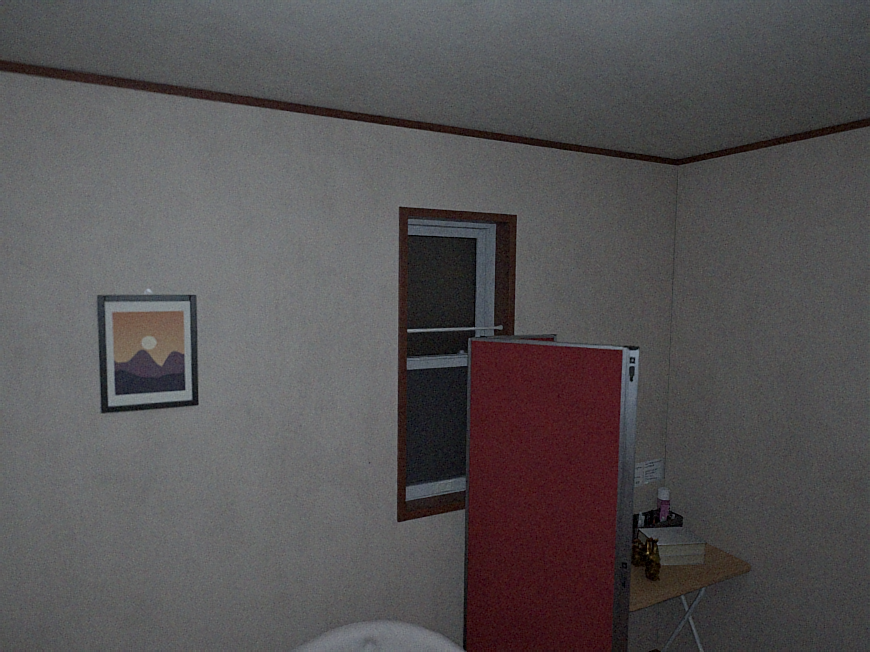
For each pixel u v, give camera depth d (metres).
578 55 1.406
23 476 1.577
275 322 1.853
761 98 1.720
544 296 2.329
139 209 1.655
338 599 2.023
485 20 1.221
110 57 1.453
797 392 2.154
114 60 1.473
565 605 2.025
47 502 1.606
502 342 2.068
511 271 2.231
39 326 1.567
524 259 2.272
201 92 1.696
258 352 1.836
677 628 2.515
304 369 1.907
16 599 1.591
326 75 1.565
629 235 2.512
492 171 2.175
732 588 2.416
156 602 1.754
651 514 2.634
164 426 1.727
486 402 2.111
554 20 1.218
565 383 1.973
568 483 1.991
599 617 1.973
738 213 2.350
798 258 2.139
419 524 2.147
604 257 2.457
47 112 1.540
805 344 2.124
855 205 1.963
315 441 1.942
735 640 2.410
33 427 1.578
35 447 1.584
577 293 2.405
